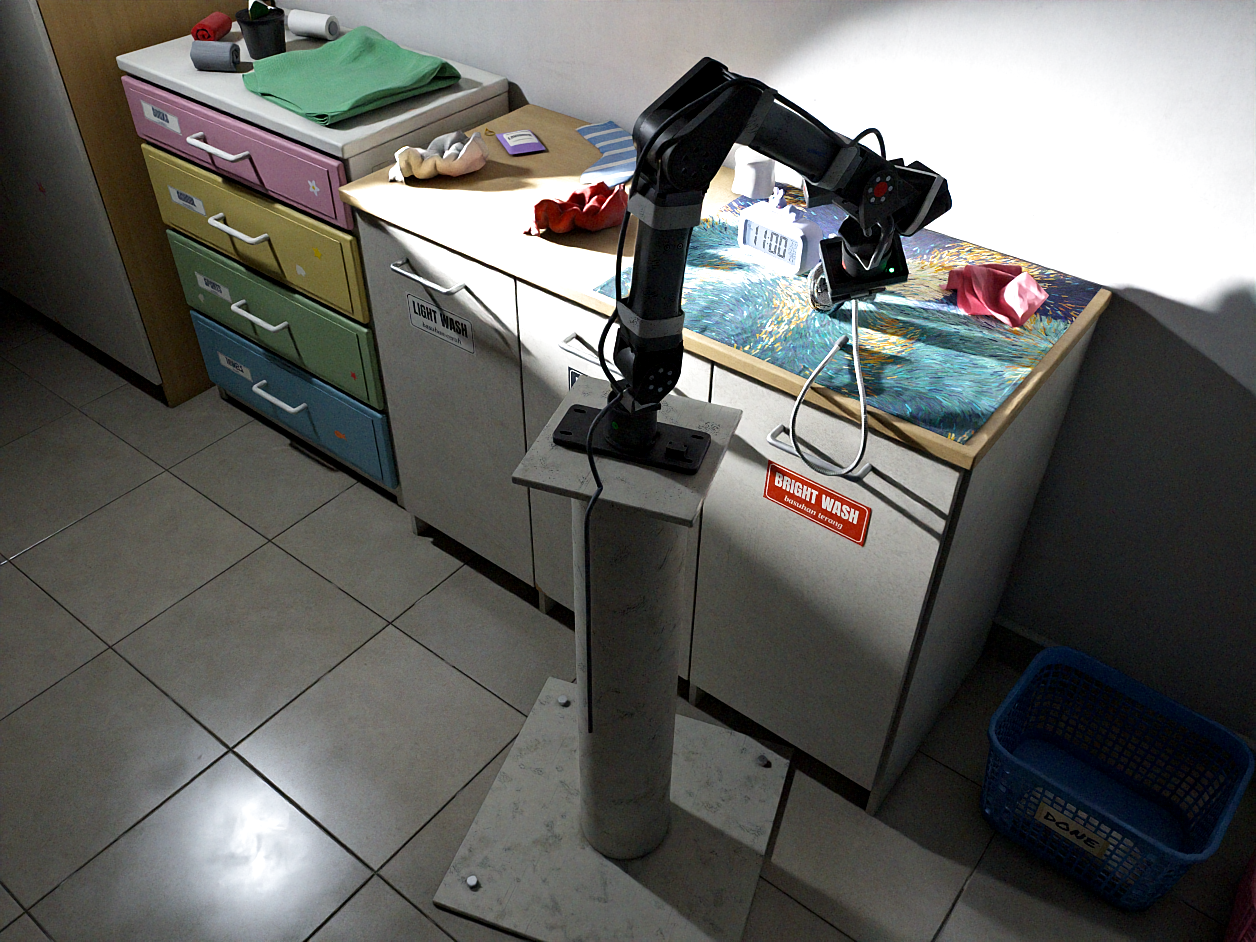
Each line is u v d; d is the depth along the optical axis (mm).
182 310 2695
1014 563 2031
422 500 2297
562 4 2023
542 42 2101
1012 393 1422
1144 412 1713
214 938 1713
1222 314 1560
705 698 2092
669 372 1228
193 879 1790
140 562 2360
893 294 1613
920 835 1869
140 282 2569
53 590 2292
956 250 1720
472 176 1914
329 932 1723
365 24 2396
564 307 1683
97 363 2949
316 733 2018
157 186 2410
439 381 2017
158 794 1914
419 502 2310
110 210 2435
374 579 2328
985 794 1856
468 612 2258
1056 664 2082
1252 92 1394
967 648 1986
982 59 1588
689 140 1047
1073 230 1634
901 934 1732
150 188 2491
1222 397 1622
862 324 1546
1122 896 1741
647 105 2019
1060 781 1951
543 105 2185
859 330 1534
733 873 1796
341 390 2388
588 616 1322
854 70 1723
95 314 2743
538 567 2138
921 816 1898
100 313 2718
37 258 2795
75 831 1856
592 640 1476
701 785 1927
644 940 1706
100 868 1803
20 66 2290
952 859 1834
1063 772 1966
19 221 2742
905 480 1430
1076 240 1639
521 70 2173
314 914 1746
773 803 1900
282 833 1857
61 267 2724
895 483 1443
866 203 1198
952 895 1784
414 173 1874
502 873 1792
